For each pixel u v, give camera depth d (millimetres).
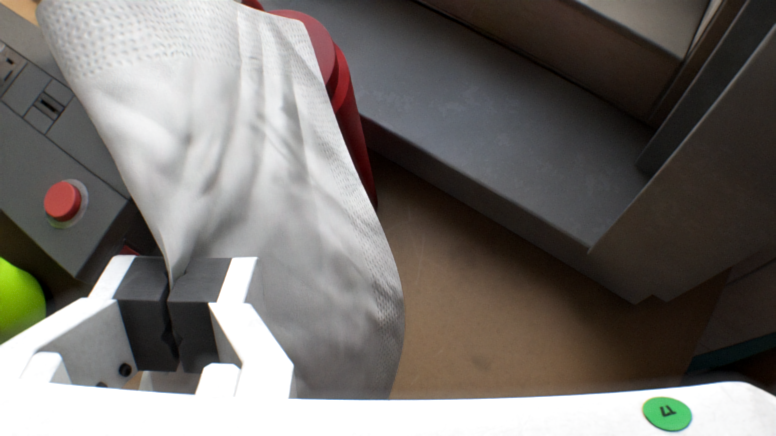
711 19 247
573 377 351
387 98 356
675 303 360
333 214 192
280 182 164
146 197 111
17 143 352
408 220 386
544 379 352
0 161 349
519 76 356
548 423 73
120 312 110
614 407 75
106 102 114
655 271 286
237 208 139
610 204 329
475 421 74
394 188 393
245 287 112
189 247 118
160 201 112
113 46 117
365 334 202
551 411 75
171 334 116
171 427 71
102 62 115
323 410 76
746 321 478
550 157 340
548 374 353
